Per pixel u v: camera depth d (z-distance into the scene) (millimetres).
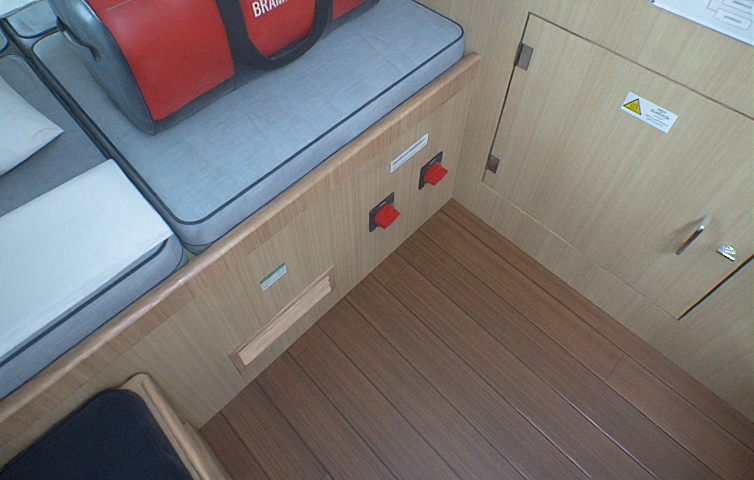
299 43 970
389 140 1026
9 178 849
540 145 1147
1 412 673
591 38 906
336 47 1052
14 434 704
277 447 1129
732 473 1074
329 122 924
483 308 1321
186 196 823
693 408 1156
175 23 753
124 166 899
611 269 1201
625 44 865
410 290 1359
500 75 1119
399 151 1098
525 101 1107
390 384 1208
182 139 899
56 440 717
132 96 777
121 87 777
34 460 701
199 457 734
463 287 1360
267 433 1148
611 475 1078
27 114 816
